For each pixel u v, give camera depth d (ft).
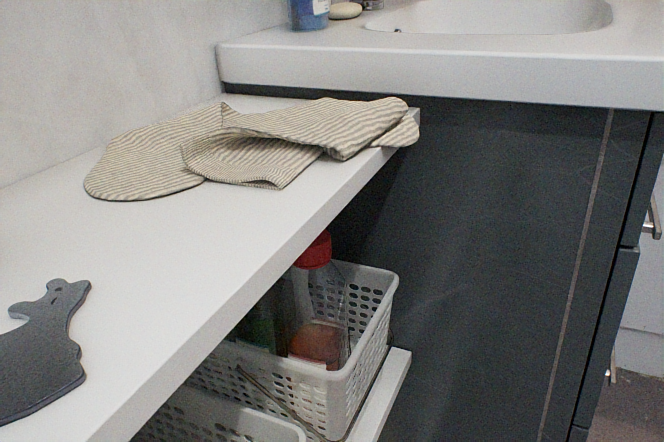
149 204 1.036
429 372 2.042
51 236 0.937
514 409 1.943
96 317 0.718
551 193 1.501
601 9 2.345
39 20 1.171
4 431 0.551
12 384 0.596
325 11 1.895
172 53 1.572
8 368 0.620
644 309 3.571
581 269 1.570
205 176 1.114
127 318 0.713
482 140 1.515
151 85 1.515
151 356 0.643
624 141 1.354
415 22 2.636
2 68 1.113
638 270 3.463
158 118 1.563
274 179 1.060
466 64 1.397
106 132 1.394
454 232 1.699
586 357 1.706
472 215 1.642
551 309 1.678
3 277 0.822
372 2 2.336
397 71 1.488
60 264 0.849
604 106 1.303
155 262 0.839
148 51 1.483
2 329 0.705
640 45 1.351
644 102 1.259
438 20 2.784
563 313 1.666
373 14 2.238
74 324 0.707
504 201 1.574
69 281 0.802
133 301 0.747
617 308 1.582
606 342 1.652
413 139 1.329
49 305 0.729
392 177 1.702
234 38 1.814
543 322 1.714
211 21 1.713
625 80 1.255
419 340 1.986
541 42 1.458
